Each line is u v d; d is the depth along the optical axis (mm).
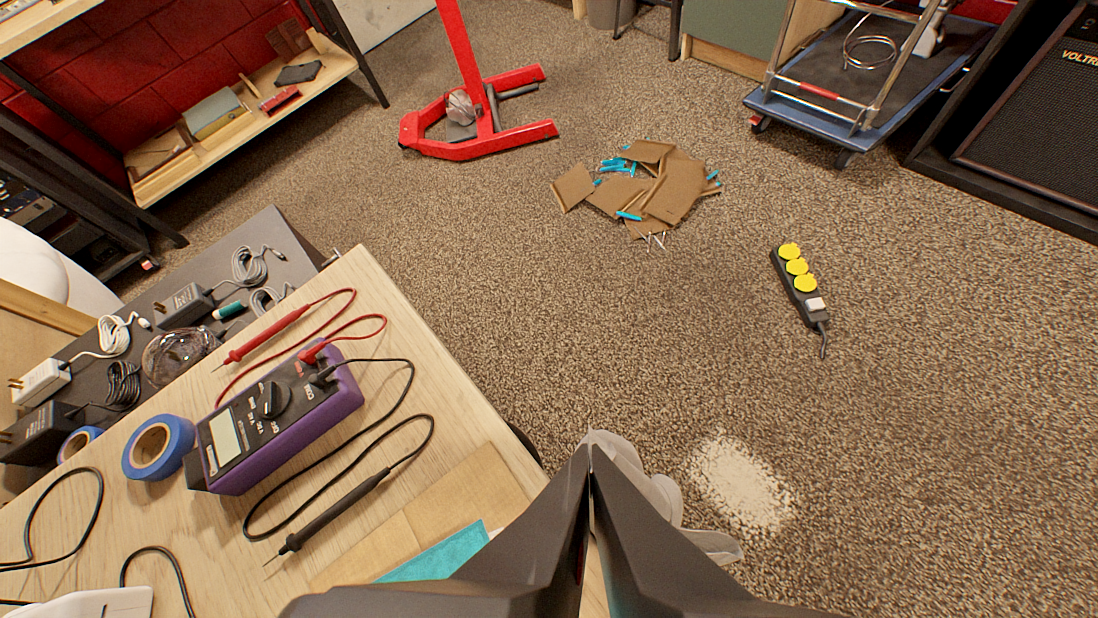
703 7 1601
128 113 2060
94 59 1882
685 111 1699
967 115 1345
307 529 339
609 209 1546
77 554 390
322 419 372
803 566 935
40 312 848
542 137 1778
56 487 433
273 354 452
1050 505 891
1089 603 811
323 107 2364
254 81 2179
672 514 331
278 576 339
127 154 2065
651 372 1221
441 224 1707
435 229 1701
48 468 603
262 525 363
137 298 743
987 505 914
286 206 2002
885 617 866
